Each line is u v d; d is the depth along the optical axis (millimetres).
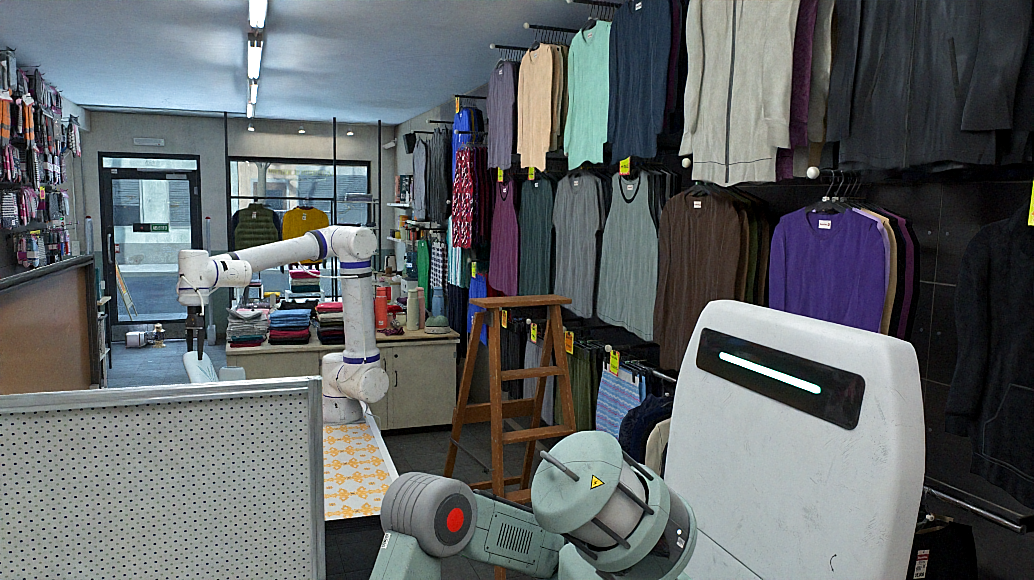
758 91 2134
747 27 2180
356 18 3894
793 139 2115
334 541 3811
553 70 3646
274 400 1635
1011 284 1546
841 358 822
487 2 3537
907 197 2195
